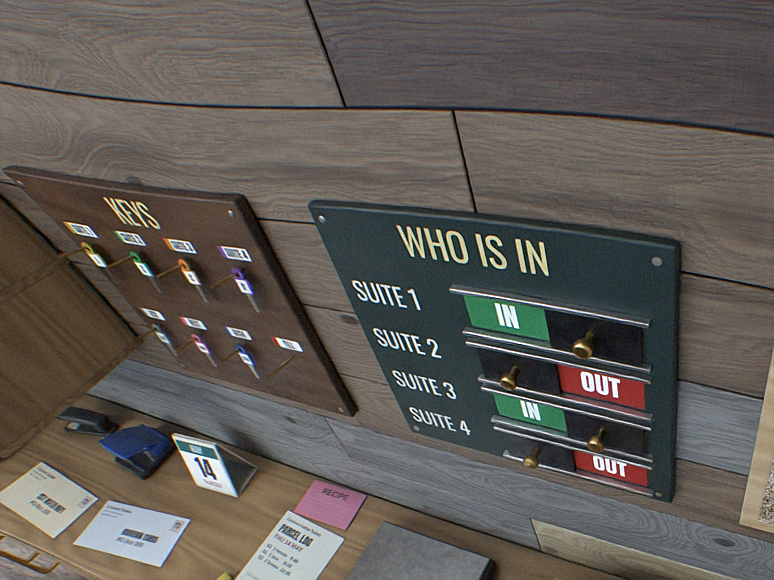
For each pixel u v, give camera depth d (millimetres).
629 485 683
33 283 724
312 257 573
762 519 646
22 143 580
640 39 317
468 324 560
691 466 641
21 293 715
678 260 431
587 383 571
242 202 527
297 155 468
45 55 469
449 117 398
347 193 487
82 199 599
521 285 497
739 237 406
